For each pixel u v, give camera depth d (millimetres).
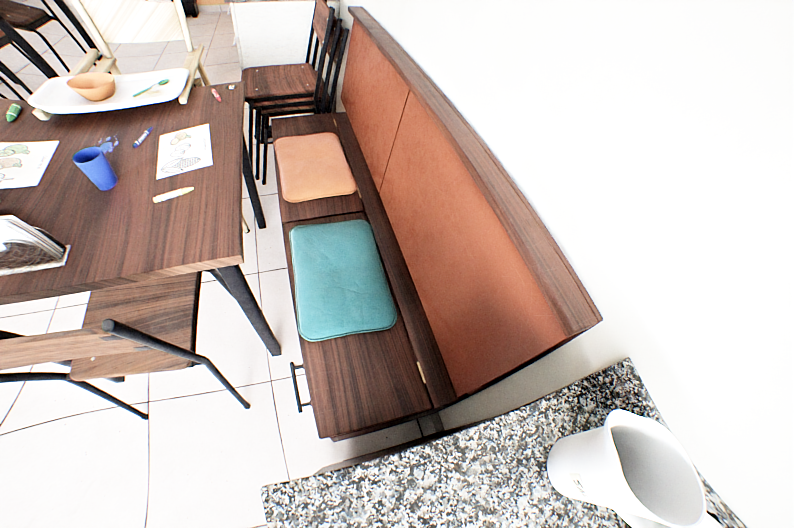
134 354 703
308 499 279
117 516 805
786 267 201
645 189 294
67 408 942
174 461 920
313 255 908
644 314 318
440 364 822
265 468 970
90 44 1964
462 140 546
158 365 702
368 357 808
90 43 1960
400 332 859
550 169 429
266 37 1429
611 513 295
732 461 248
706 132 227
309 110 1466
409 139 777
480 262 568
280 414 1086
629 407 328
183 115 826
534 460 326
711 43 217
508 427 347
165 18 970
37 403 938
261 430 1042
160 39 1009
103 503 817
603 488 232
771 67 195
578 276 415
